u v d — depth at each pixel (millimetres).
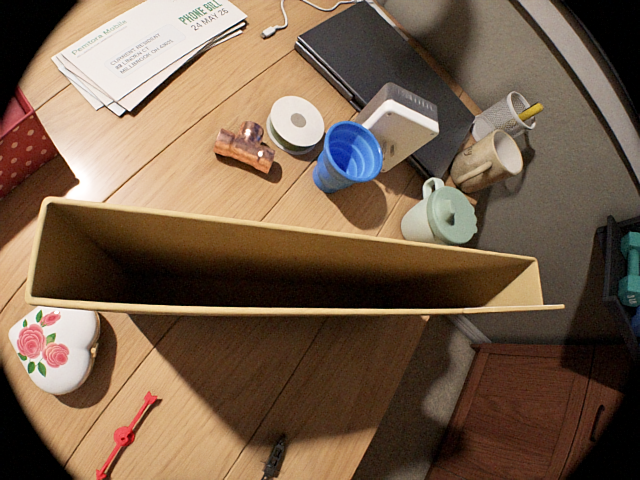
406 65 517
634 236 556
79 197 284
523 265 232
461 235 387
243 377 314
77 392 246
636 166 499
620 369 793
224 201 349
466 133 544
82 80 301
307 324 357
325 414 341
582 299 870
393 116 341
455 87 614
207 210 339
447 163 497
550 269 864
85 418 243
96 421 248
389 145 394
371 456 1116
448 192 395
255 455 299
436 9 533
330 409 345
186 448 274
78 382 225
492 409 1115
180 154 340
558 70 490
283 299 348
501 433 1015
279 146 395
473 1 486
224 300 320
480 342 1439
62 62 294
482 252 196
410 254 195
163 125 338
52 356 214
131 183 310
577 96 501
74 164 288
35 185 267
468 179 466
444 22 544
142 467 253
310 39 434
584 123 528
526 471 840
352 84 447
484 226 895
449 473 1053
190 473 269
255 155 350
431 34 576
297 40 437
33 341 210
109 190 299
